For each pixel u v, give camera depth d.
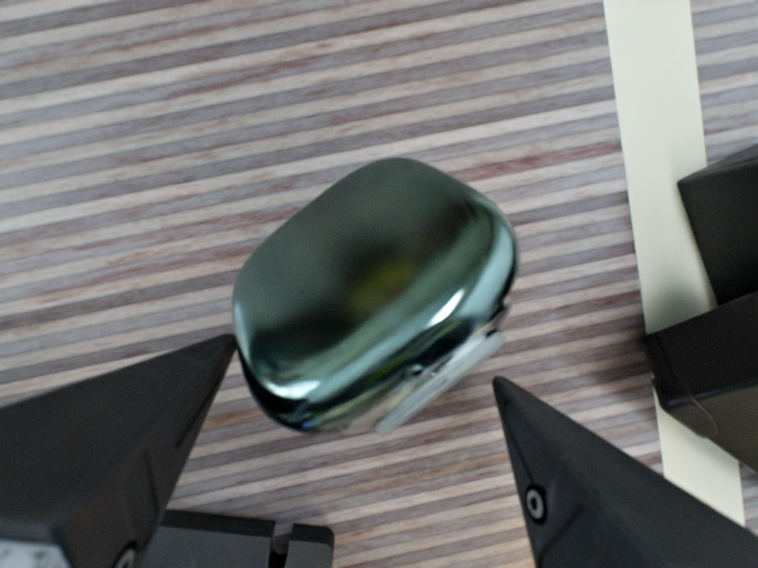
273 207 0.136
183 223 0.135
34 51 0.128
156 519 0.064
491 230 0.067
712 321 0.119
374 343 0.063
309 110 0.134
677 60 0.138
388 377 0.063
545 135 0.138
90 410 0.056
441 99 0.135
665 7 0.135
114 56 0.129
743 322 0.111
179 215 0.135
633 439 0.152
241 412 0.143
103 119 0.131
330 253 0.086
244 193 0.135
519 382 0.147
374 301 0.069
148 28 0.128
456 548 0.153
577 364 0.147
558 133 0.138
